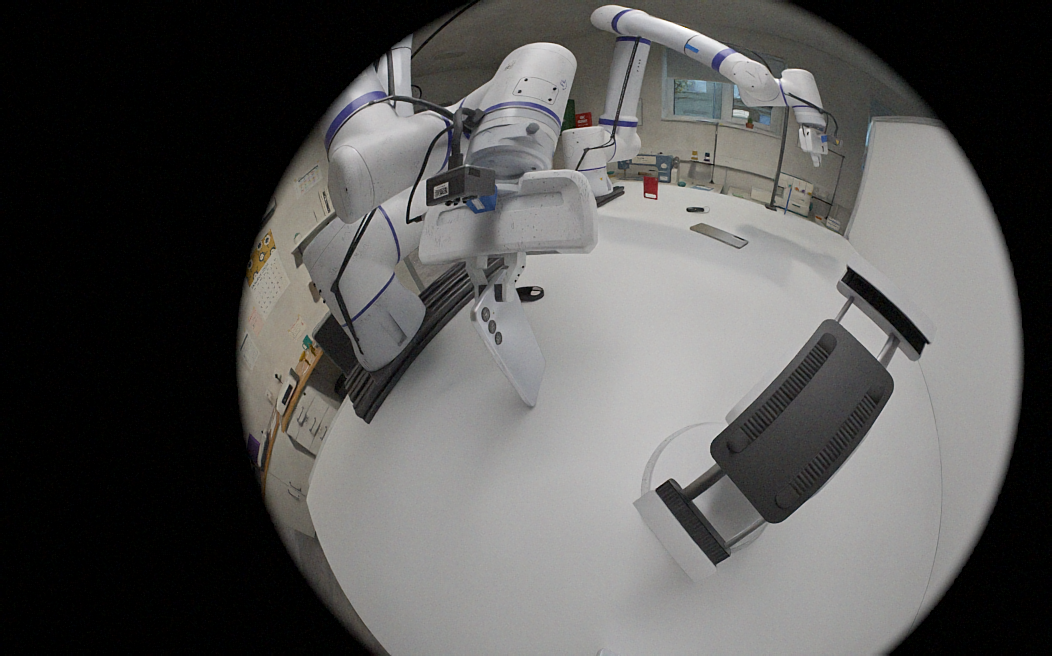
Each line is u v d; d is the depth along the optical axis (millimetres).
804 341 374
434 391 323
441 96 803
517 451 270
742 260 547
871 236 592
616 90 508
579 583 176
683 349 367
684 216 741
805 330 392
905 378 306
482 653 86
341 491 171
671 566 188
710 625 136
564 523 219
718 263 531
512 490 239
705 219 730
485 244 183
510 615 138
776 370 129
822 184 1331
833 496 208
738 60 206
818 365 103
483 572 169
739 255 563
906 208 317
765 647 97
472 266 196
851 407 89
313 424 563
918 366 322
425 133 108
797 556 172
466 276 468
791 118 1001
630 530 216
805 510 206
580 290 466
